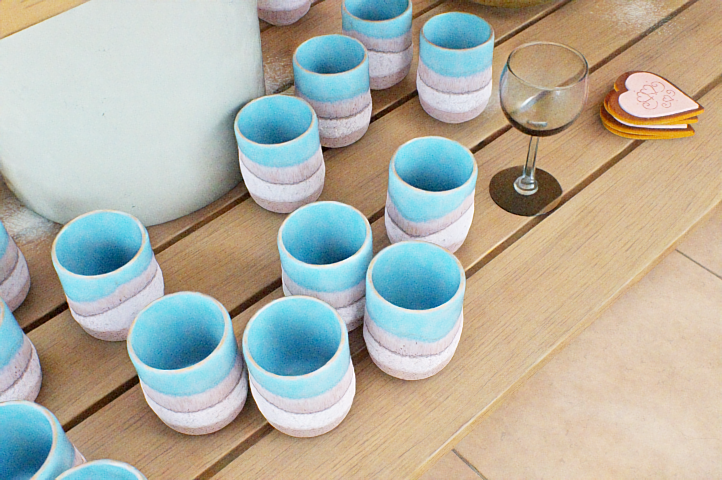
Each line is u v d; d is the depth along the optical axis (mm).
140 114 711
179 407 610
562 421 884
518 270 766
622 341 950
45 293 761
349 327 701
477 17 867
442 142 742
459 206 712
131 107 702
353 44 849
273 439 656
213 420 630
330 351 666
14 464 613
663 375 919
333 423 635
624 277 757
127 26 648
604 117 887
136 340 614
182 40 686
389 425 662
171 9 661
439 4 1078
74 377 699
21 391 646
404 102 948
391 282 687
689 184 835
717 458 851
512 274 763
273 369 673
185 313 645
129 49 662
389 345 644
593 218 807
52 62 655
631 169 852
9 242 710
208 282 765
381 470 636
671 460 851
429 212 708
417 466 637
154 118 720
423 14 1051
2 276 702
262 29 1043
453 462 855
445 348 652
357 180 851
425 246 659
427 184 785
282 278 696
